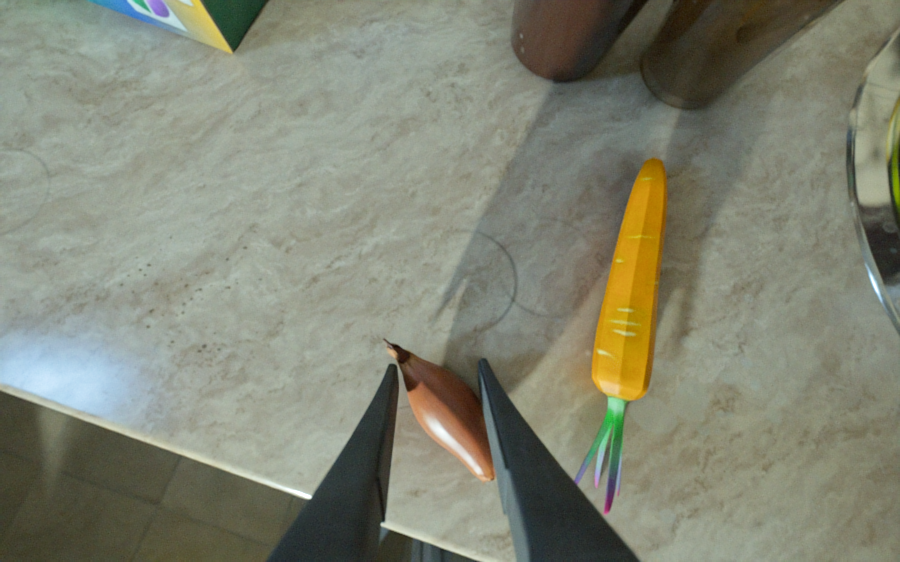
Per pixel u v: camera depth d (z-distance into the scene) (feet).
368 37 0.811
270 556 0.318
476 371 0.667
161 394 0.628
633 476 0.644
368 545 0.340
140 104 0.743
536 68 0.785
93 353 0.636
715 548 0.626
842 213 0.785
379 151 0.752
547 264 0.720
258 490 3.270
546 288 0.709
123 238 0.682
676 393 0.680
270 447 0.620
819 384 0.700
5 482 3.169
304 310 0.673
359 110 0.770
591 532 0.326
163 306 0.660
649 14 0.872
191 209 0.702
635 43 0.851
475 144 0.769
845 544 0.640
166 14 0.735
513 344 0.682
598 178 0.768
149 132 0.731
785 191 0.788
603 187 0.764
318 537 0.331
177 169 0.718
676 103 0.821
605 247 0.735
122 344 0.642
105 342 0.641
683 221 0.758
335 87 0.779
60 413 3.310
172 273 0.673
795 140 0.818
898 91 0.847
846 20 0.905
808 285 0.743
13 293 0.649
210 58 0.776
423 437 0.638
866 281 0.753
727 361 0.699
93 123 0.728
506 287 0.705
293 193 0.721
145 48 0.772
